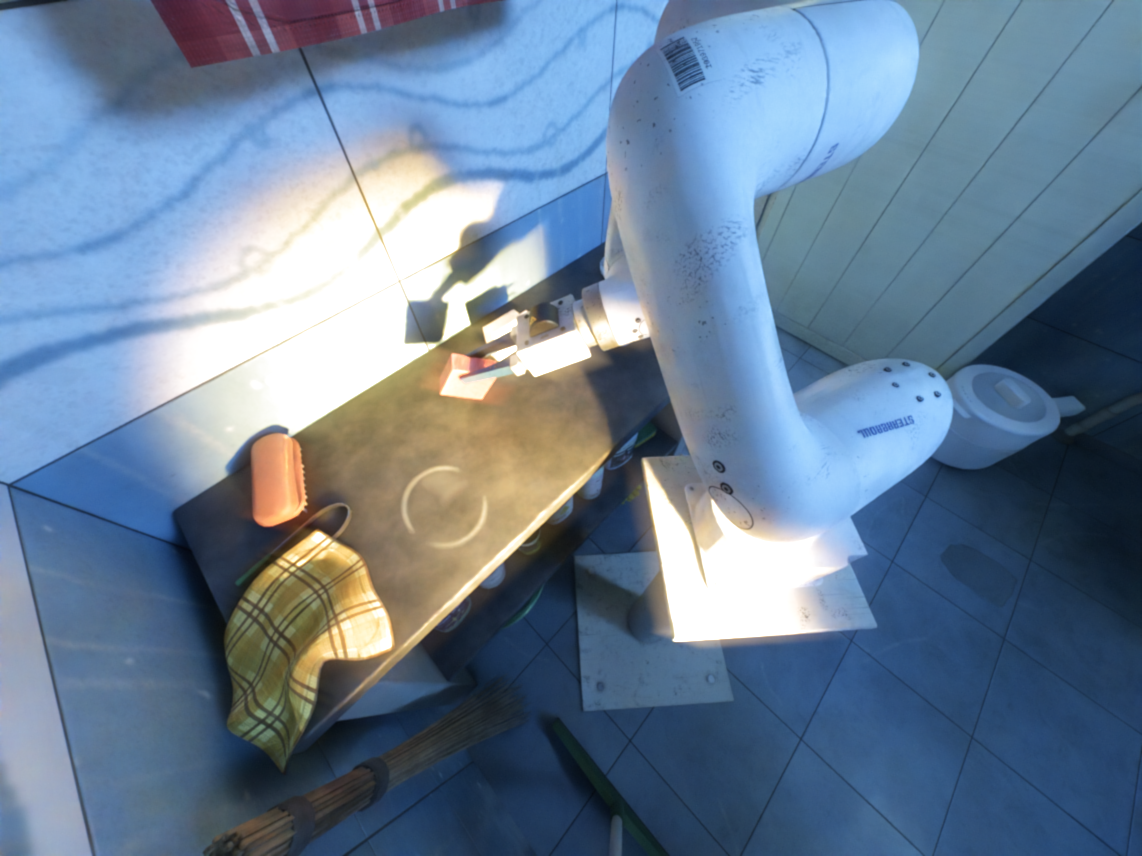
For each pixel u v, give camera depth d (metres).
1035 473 1.379
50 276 0.336
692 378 0.207
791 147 0.187
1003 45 0.929
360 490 0.541
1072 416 1.462
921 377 0.242
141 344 0.405
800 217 1.455
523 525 0.511
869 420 0.225
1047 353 1.407
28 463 0.396
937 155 1.110
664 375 0.235
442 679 0.781
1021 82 0.940
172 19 0.210
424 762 0.535
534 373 0.496
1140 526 1.271
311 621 0.435
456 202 0.564
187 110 0.337
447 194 0.548
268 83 0.362
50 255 0.330
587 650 1.080
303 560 0.479
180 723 0.367
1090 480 1.362
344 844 0.429
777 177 0.200
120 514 0.485
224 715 0.417
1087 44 0.852
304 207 0.437
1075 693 1.027
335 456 0.571
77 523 0.436
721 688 1.030
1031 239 1.073
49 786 0.255
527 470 0.556
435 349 0.689
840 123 0.192
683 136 0.164
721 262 0.173
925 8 0.980
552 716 1.010
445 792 0.717
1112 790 0.923
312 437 0.590
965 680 1.045
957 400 1.265
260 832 0.309
